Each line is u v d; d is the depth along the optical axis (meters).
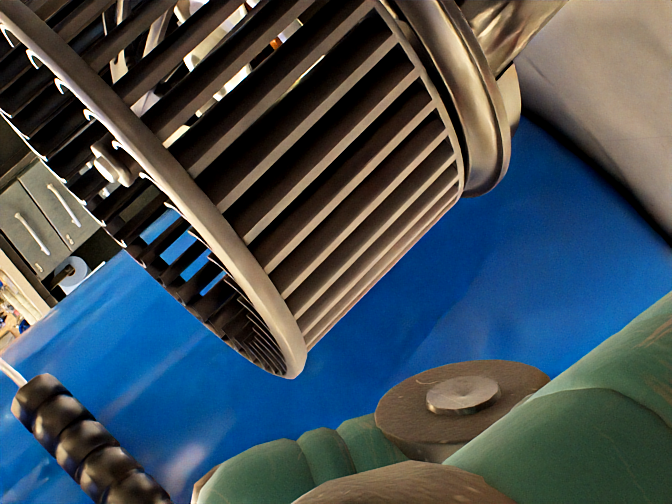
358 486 0.054
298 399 0.452
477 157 0.351
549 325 0.467
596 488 0.053
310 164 0.308
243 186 0.300
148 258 0.418
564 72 0.462
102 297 0.510
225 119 0.298
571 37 0.440
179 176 0.291
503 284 0.469
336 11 0.307
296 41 0.306
